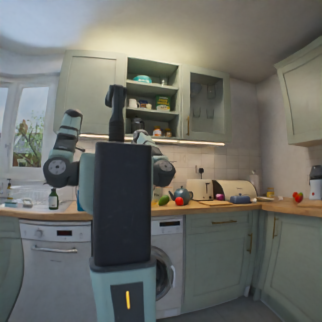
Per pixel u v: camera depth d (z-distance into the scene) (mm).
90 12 1193
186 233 1360
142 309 591
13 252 1010
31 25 1305
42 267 1047
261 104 2329
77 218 1124
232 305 1419
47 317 1034
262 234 1503
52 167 702
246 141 2286
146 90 1782
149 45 1721
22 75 1618
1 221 1011
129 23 1394
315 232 1043
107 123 1526
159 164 872
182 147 2027
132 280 593
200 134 1756
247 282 1498
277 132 2101
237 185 1874
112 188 607
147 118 1870
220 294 1412
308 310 1118
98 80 1528
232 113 2255
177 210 1310
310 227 1082
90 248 1157
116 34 1537
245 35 1450
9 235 1012
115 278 574
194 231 1380
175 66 1785
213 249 1423
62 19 1238
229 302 1477
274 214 1428
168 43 1689
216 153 2143
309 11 1243
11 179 1522
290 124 1575
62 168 712
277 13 1199
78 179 737
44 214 1069
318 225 1024
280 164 2056
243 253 1497
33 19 1261
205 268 1394
